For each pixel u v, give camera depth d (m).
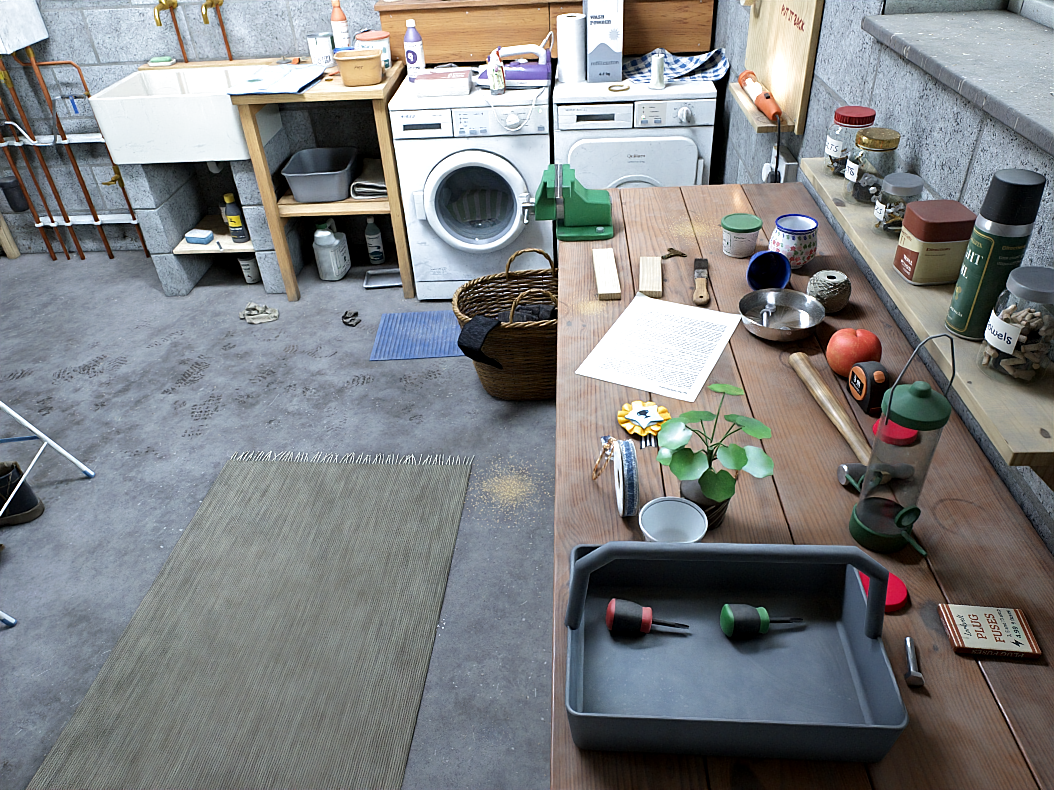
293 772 1.686
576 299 1.543
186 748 1.740
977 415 0.902
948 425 1.170
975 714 0.796
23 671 1.939
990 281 0.954
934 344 1.006
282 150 3.478
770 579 0.915
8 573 2.209
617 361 1.354
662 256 1.664
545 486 2.389
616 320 1.469
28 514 2.365
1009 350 0.903
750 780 0.754
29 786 1.686
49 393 2.948
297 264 3.642
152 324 3.342
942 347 0.996
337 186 3.260
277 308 3.401
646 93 2.815
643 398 1.265
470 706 1.798
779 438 1.166
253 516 2.340
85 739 1.771
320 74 3.015
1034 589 0.919
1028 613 0.892
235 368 3.024
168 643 1.976
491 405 2.743
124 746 1.751
